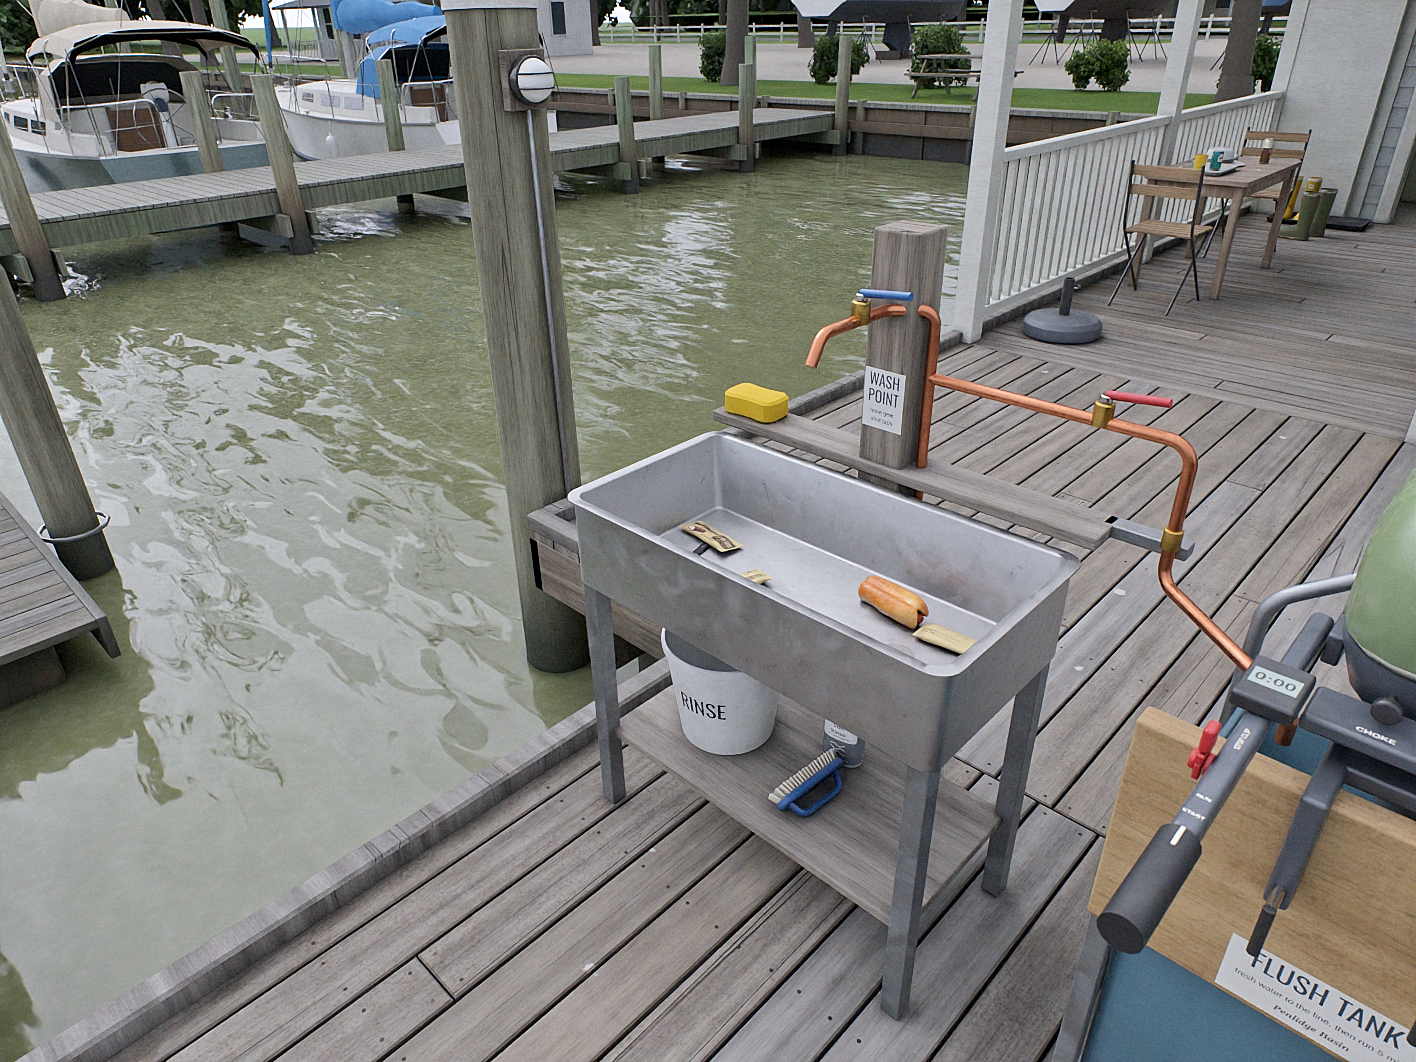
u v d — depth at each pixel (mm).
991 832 1856
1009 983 1800
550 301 3202
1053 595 1568
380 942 1910
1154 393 4526
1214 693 2545
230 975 1841
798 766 2019
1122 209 6317
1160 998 1255
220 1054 1708
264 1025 1756
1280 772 1001
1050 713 2487
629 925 1933
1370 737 938
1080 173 5681
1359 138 7699
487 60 2841
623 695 2496
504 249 3100
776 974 1827
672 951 1877
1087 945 1293
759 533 2095
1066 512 1664
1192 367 4841
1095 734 2410
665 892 2005
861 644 1428
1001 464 3857
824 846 1823
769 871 2048
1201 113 6740
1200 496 3567
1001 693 1536
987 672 1455
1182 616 2868
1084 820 2157
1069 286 5225
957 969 1829
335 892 1967
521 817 2213
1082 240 6061
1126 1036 1323
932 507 1787
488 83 2870
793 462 1988
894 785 1963
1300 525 3354
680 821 2185
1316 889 1000
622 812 2209
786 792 1885
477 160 2992
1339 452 3888
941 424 4243
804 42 49129
